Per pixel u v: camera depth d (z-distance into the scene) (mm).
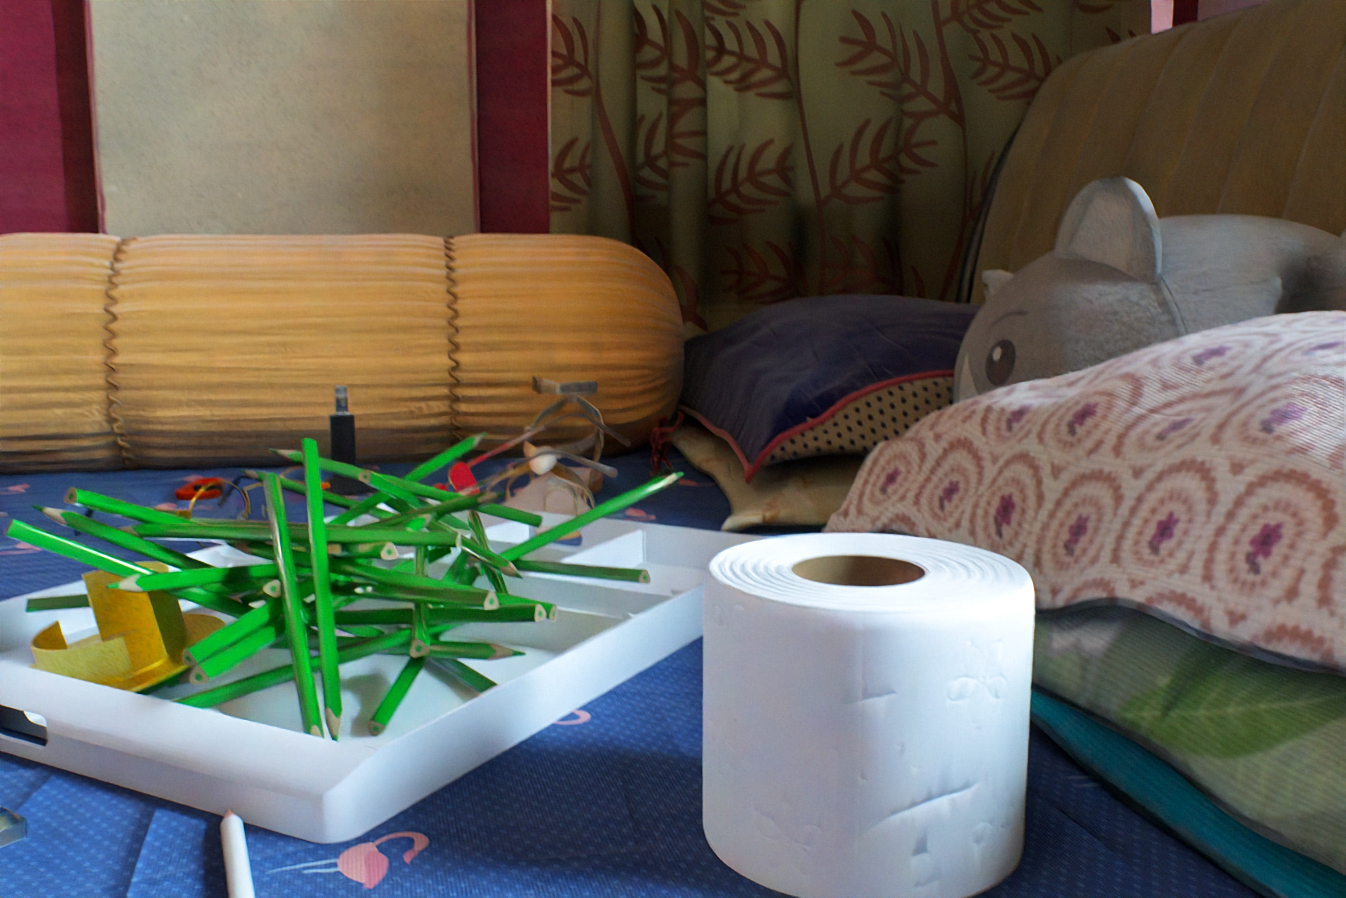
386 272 1175
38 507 583
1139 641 470
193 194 1387
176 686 582
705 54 1513
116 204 1369
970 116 1645
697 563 801
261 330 1134
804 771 384
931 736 378
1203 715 422
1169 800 436
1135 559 471
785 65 1548
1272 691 405
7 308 1095
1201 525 446
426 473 787
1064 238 822
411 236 1234
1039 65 1640
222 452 1171
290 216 1416
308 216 1420
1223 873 407
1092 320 774
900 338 1048
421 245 1217
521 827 441
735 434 1095
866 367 1015
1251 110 1104
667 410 1262
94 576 606
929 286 1650
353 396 1155
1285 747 386
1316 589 387
